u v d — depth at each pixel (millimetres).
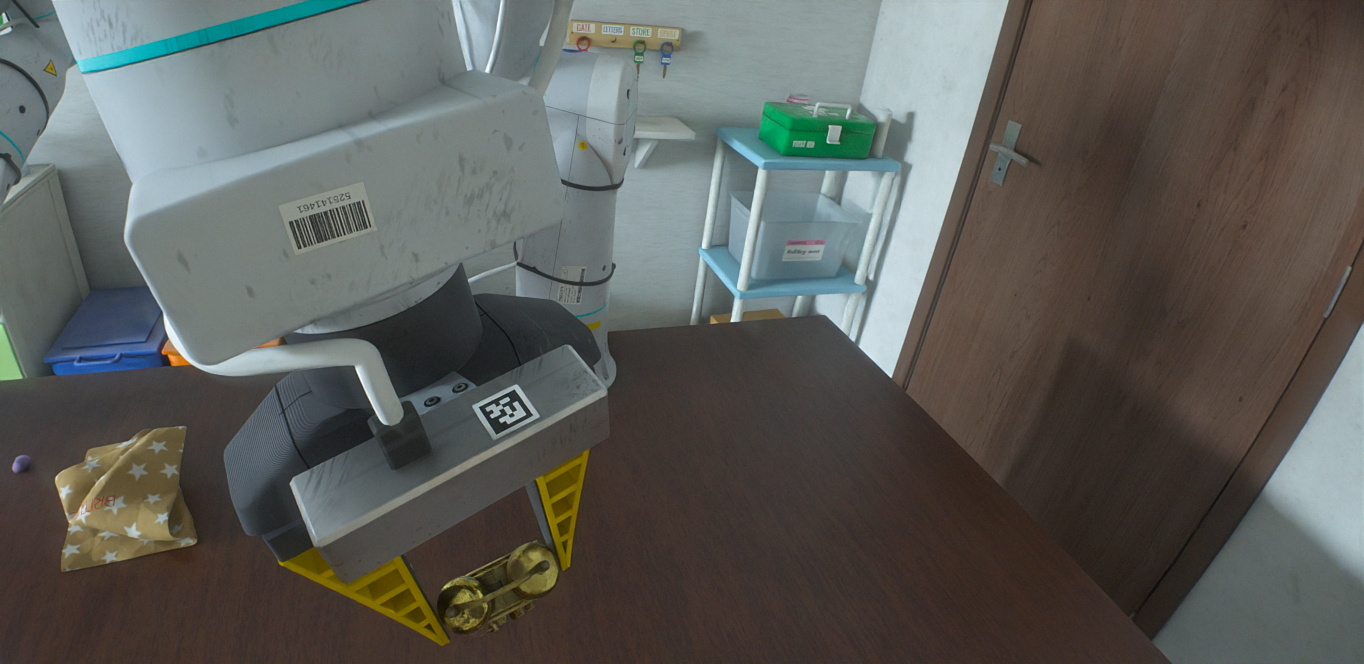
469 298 226
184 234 126
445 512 189
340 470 180
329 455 211
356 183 142
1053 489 1512
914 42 1840
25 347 1310
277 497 206
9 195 1283
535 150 164
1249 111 1035
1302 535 988
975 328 1720
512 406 196
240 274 136
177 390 818
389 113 153
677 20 1806
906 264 1957
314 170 136
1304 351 983
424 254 158
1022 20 1480
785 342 1096
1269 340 1040
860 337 2198
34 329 1355
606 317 900
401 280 158
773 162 1738
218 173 135
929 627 646
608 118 717
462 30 670
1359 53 831
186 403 799
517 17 647
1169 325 1221
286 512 210
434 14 165
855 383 1013
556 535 310
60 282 1477
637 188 2025
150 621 545
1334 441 937
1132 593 1318
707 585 664
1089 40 1325
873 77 2029
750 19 1866
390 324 197
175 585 581
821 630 632
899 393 1003
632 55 1818
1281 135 987
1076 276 1419
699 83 1918
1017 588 698
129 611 549
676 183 2057
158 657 519
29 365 1322
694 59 1877
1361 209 873
